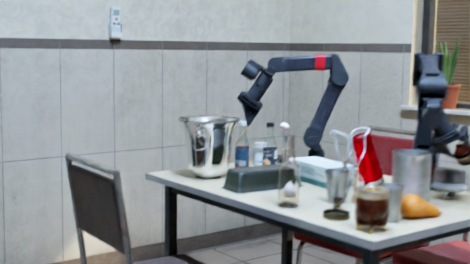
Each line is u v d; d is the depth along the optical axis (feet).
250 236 14.246
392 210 6.104
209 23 13.086
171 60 12.651
